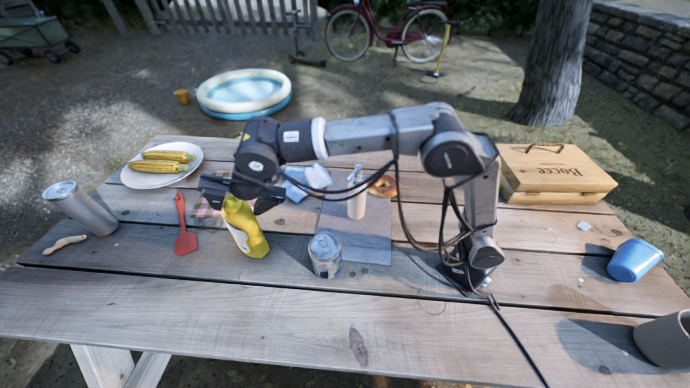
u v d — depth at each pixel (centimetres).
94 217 60.4
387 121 31.0
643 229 155.0
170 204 72.7
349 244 62.7
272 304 52.8
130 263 59.4
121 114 258.1
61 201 54.3
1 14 383.2
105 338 48.2
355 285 55.7
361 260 59.6
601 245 63.3
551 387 43.1
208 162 86.5
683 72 239.6
